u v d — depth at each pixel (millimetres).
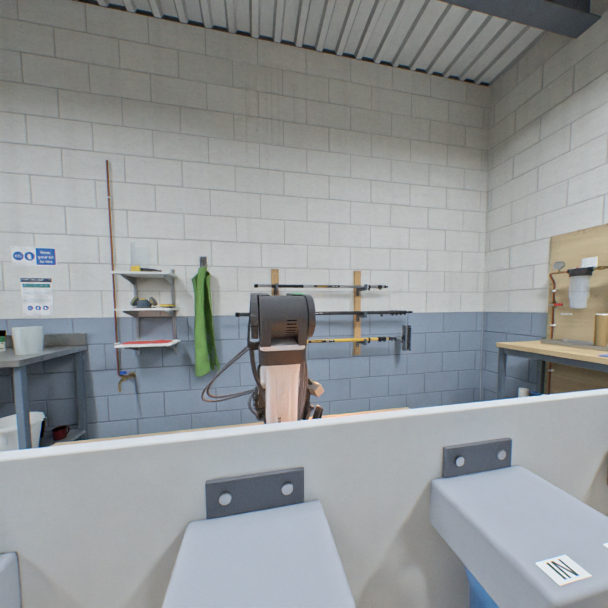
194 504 190
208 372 2123
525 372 2368
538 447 258
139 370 2111
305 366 429
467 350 2786
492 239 2667
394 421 221
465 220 2682
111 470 177
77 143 1930
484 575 177
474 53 2329
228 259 2207
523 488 218
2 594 156
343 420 214
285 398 353
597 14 1830
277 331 330
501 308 2586
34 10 1829
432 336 2680
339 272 2424
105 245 2007
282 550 165
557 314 2094
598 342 1708
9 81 1826
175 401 2184
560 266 1984
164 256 2101
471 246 2715
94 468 174
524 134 2336
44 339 1937
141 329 2096
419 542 234
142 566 185
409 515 230
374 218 2466
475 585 198
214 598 138
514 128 2423
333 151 2345
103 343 2046
